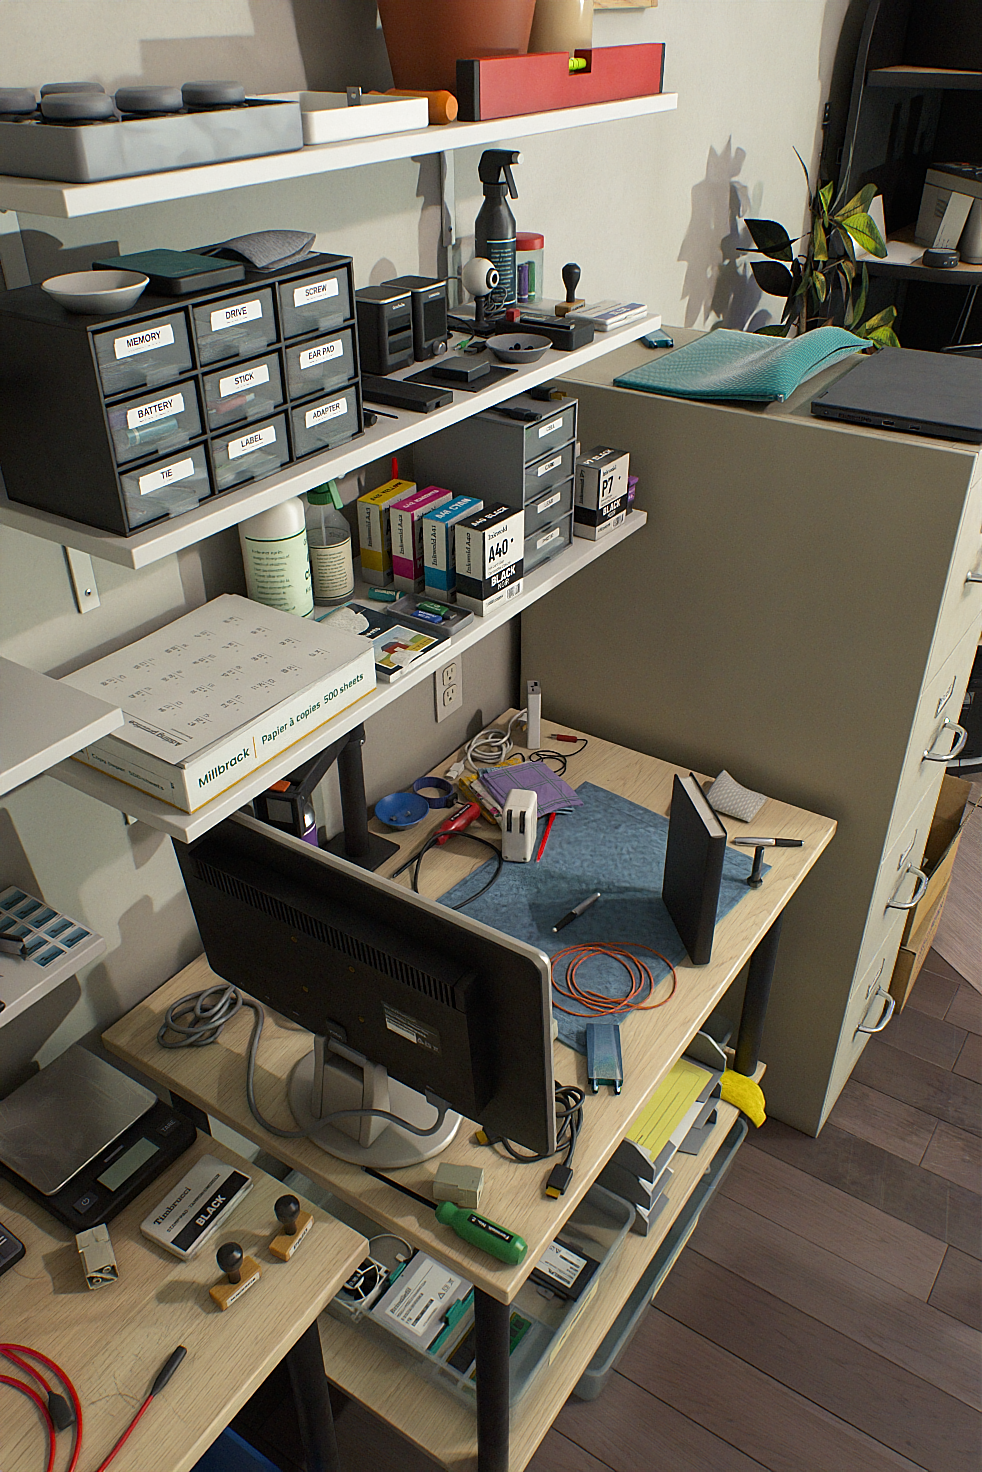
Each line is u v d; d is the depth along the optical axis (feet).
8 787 2.985
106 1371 3.511
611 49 4.177
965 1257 6.427
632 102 4.337
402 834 5.715
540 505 4.902
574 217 5.801
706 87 6.515
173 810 3.589
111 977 4.691
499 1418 4.573
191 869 4.147
